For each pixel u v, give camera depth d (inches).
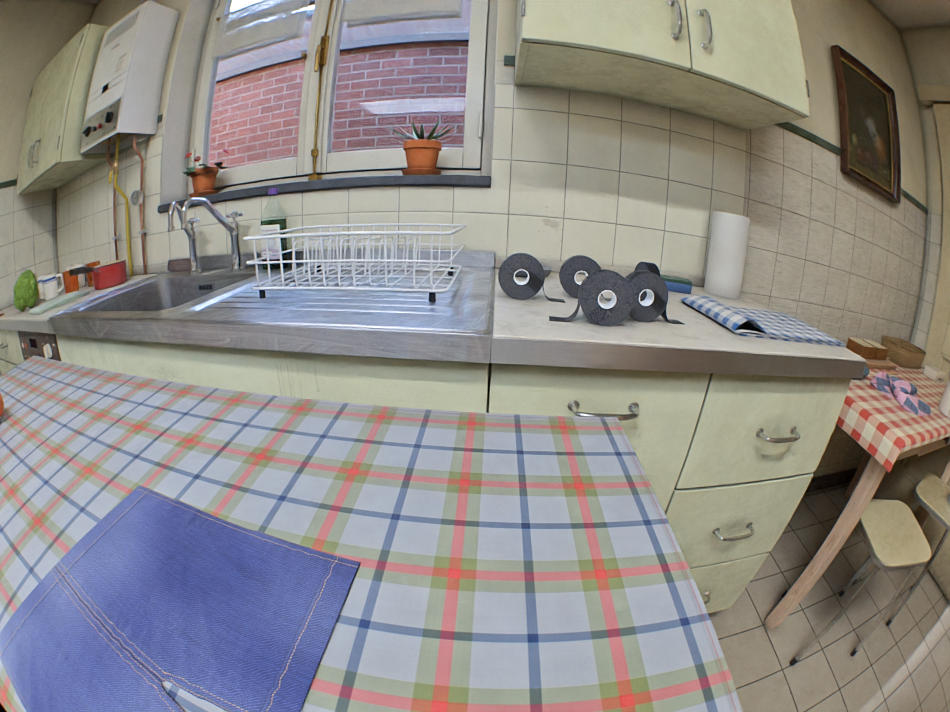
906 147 29.10
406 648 7.23
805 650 22.44
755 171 36.21
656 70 24.86
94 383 16.95
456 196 39.48
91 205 38.81
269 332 20.60
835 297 40.65
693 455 23.54
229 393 18.30
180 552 8.19
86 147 28.09
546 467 14.54
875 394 25.80
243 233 41.21
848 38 24.32
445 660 7.00
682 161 36.61
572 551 10.49
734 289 35.68
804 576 27.22
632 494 12.91
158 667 4.42
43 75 16.92
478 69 39.36
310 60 38.59
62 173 30.24
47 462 9.11
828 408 22.06
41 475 8.21
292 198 39.75
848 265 38.75
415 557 10.12
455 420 17.64
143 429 13.80
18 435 9.48
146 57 26.99
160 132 35.93
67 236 40.50
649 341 20.48
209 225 40.80
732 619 32.97
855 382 28.83
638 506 12.28
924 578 21.60
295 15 34.28
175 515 9.53
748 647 28.24
